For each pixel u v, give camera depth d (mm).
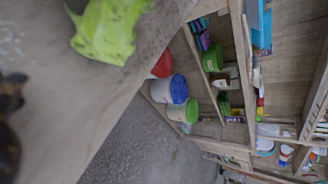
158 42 242
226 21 900
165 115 1478
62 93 128
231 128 1644
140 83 208
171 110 1445
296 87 1083
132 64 195
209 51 949
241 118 1418
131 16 117
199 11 506
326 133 1046
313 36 786
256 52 878
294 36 821
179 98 1202
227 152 1772
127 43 120
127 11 112
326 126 1007
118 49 114
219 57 994
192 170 2218
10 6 102
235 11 453
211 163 2994
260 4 472
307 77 986
